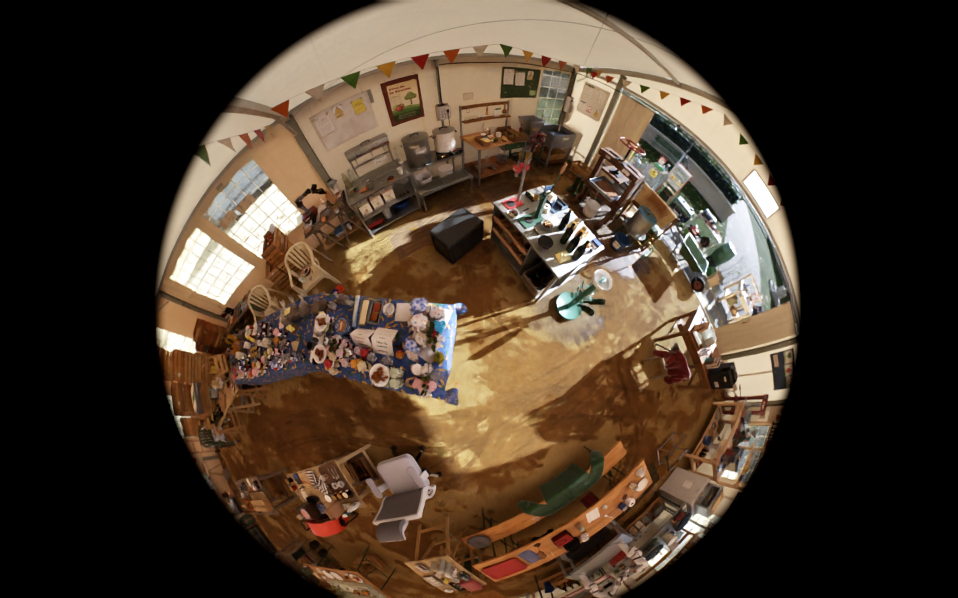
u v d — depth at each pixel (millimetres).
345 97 1123
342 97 1099
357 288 2583
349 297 1735
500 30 583
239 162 759
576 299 2217
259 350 1491
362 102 1307
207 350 1517
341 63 529
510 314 2483
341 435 1947
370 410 2092
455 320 1803
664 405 2025
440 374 1403
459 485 1817
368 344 1560
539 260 2465
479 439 2026
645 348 2325
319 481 1109
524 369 2283
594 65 1256
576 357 2317
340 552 1085
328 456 1815
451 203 3041
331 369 1438
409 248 2770
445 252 2546
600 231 2937
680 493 1052
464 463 1922
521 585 1006
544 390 2202
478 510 1685
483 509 1685
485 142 2314
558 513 1615
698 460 1263
